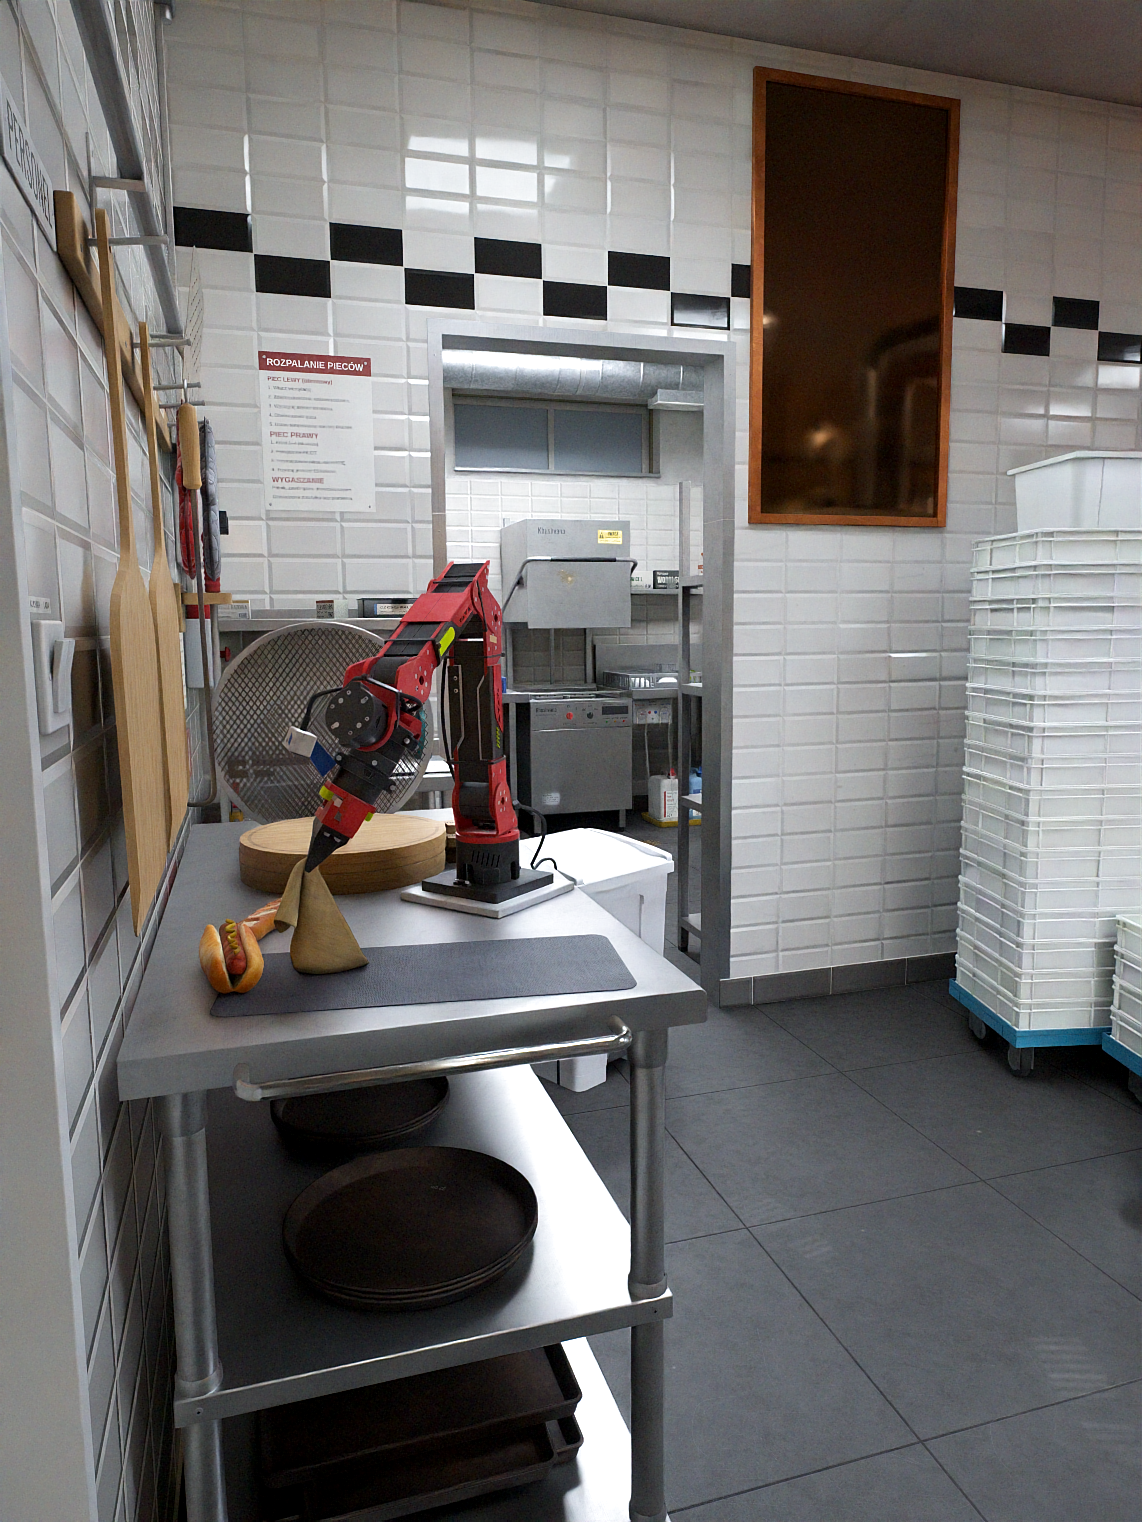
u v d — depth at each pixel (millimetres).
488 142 2863
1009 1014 2828
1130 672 2673
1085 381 3541
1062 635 2648
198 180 2661
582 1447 1345
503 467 6743
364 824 1736
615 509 6776
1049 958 2756
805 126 3124
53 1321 725
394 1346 1110
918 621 3455
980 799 2963
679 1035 3183
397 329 2850
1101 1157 2437
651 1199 1172
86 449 1065
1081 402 3546
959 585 3487
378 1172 1435
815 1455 1575
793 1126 2602
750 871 3377
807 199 3154
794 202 3142
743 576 3246
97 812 1023
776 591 3287
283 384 2777
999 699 2851
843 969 3522
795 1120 2633
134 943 1252
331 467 2839
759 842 3375
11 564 662
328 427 2824
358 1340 1120
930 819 3563
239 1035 1004
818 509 3288
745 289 3137
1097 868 2734
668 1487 1519
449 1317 1156
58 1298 724
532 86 2881
